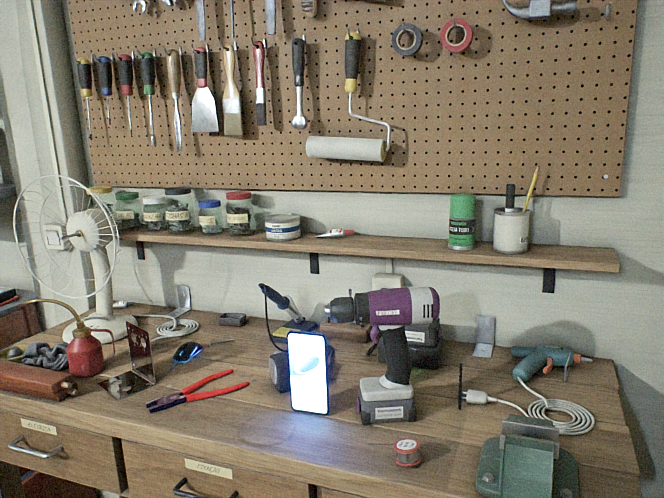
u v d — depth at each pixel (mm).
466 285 1252
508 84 1094
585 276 1150
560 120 1075
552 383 1080
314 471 866
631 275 1116
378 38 1167
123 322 1419
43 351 1259
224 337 1366
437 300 920
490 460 833
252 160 1355
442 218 1234
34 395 1107
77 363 1170
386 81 1183
